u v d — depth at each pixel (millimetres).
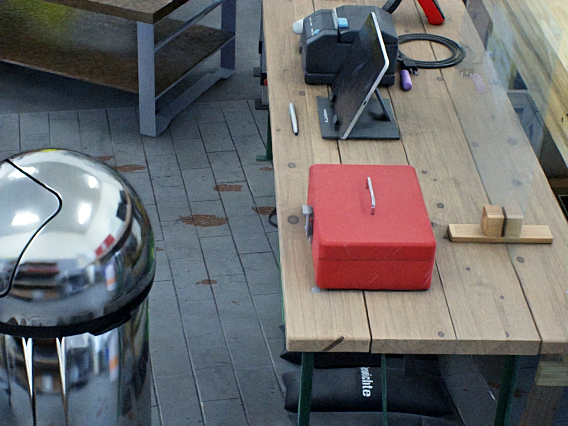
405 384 2640
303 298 1755
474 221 1957
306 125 2242
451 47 2569
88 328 2041
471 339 1680
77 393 2126
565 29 2404
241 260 3211
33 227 1971
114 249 2018
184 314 2992
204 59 3991
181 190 3526
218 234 3321
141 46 3642
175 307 3016
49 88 4107
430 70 2476
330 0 2809
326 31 2341
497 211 1891
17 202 1991
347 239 1733
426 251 1733
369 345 1683
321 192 1849
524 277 1818
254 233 3330
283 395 2732
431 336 1683
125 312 2082
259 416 2666
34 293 1977
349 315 1721
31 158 2066
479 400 2734
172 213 3412
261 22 4139
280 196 2010
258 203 3473
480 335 1688
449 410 2629
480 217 1969
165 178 3586
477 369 2833
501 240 1898
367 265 1745
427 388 2644
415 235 1748
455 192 2038
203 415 2664
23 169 2036
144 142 3782
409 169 1921
